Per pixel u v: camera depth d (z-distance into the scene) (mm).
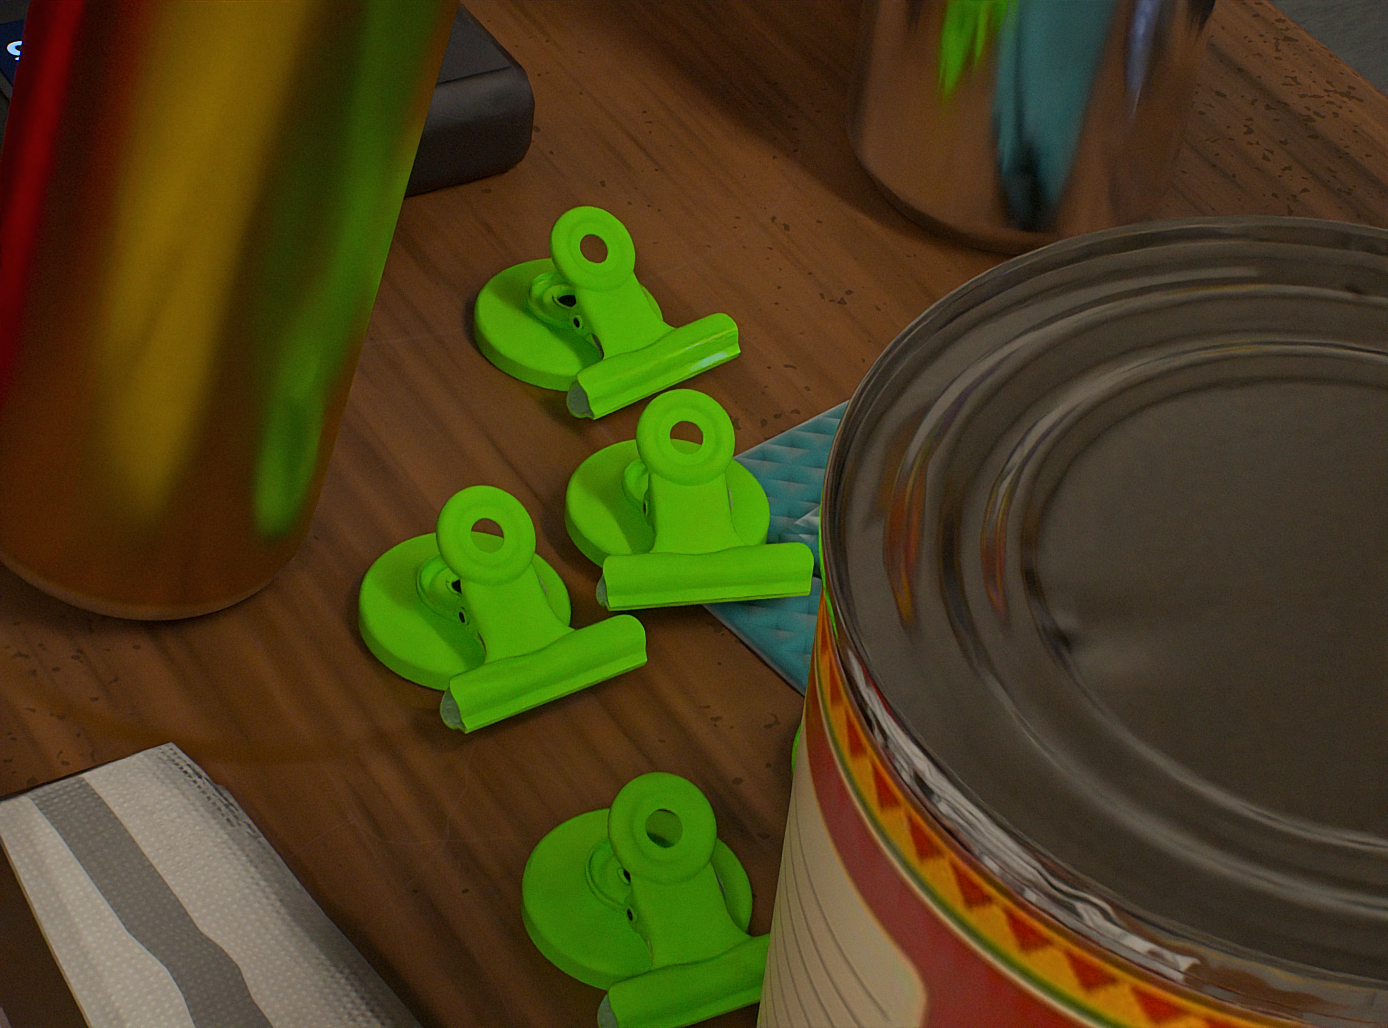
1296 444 317
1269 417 320
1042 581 299
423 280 519
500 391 499
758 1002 411
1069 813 276
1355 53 1129
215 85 382
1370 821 281
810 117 569
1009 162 526
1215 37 607
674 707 451
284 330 412
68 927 397
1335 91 598
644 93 568
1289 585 302
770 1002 336
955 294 322
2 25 524
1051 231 534
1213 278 333
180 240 397
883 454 309
